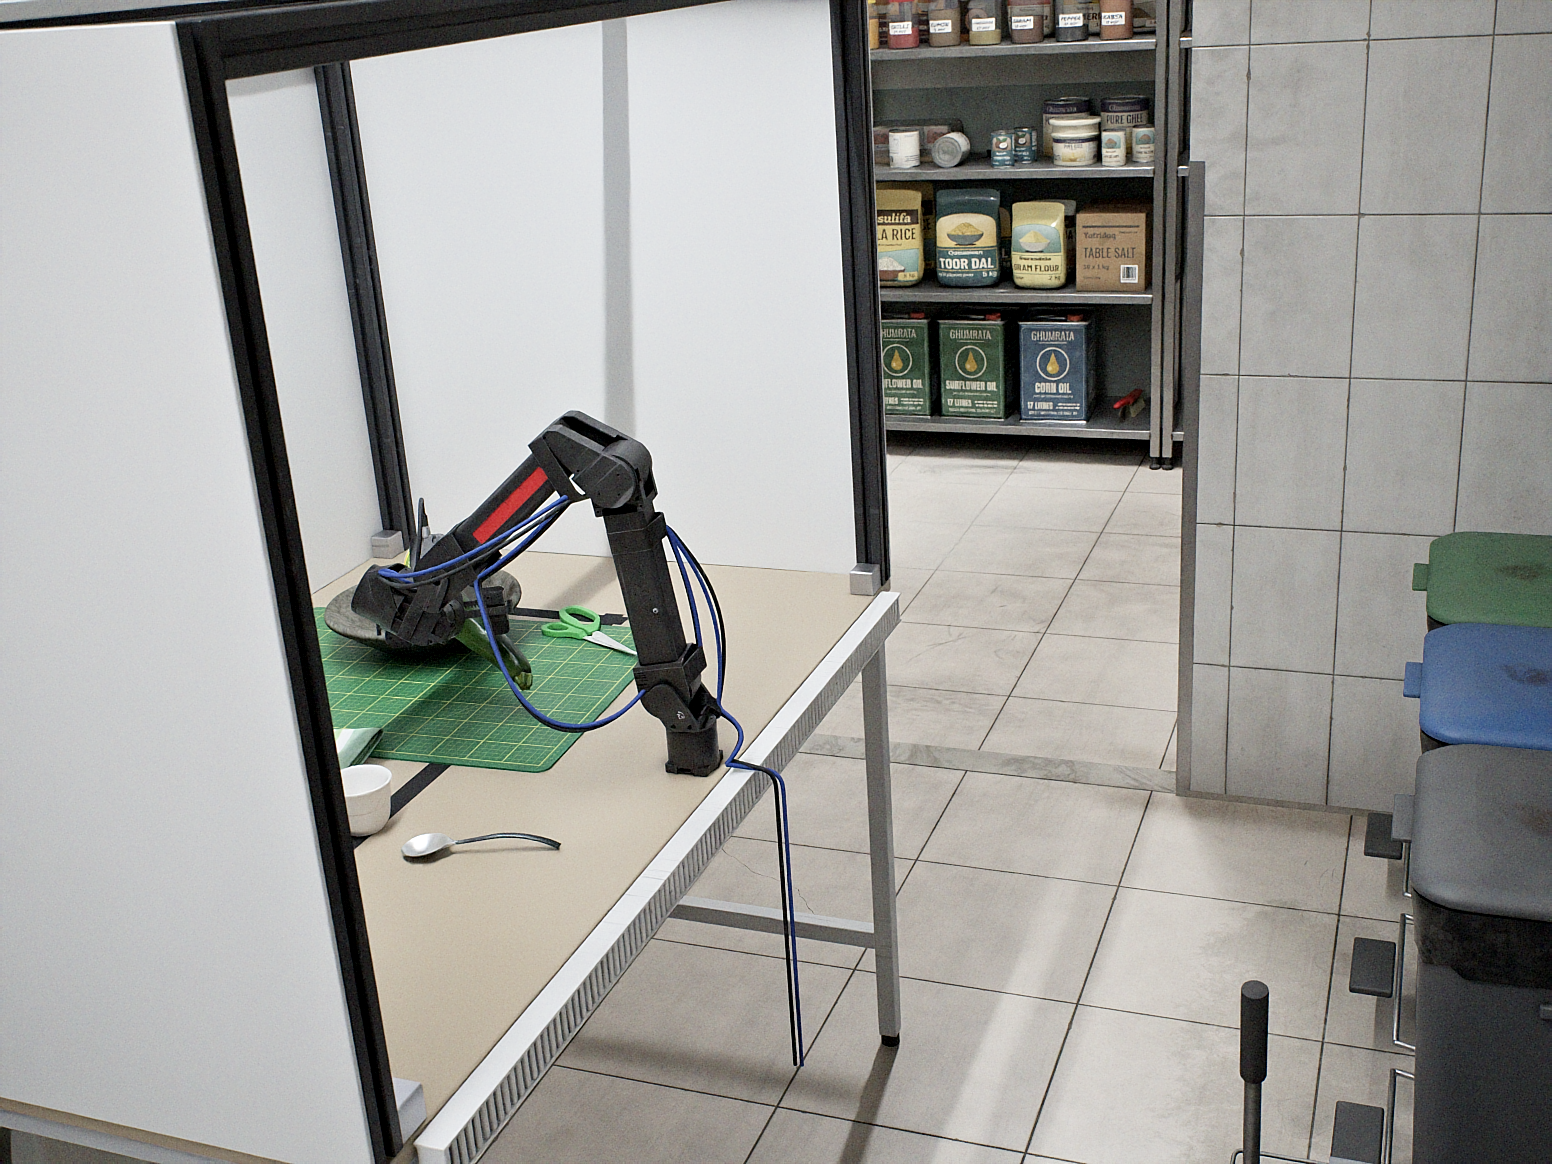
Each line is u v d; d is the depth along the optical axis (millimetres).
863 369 2477
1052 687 4173
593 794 2017
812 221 2467
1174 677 4182
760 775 2076
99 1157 2533
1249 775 3565
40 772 1374
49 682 1334
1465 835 2095
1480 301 3089
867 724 2679
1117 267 5584
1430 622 2821
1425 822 2148
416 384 2808
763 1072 2840
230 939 1362
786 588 2606
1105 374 6134
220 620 1249
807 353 2541
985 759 3836
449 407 2800
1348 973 2993
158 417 1203
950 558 5059
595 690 2290
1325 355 3217
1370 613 3357
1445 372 3152
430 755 2137
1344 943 3079
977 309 5997
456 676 2364
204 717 1288
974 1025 2923
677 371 2629
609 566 2749
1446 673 2538
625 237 2582
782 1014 2988
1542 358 3086
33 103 1148
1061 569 4916
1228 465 3354
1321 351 3217
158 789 1333
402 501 2864
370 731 2171
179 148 1118
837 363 2530
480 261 2685
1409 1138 2589
